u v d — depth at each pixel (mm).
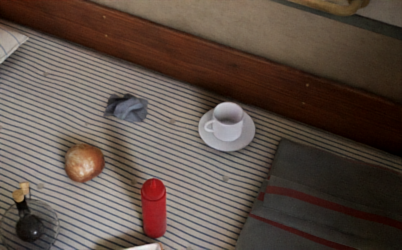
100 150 1510
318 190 1474
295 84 1571
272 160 1553
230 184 1511
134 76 1732
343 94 1525
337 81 1527
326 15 1393
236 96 1702
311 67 1531
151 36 1675
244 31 1541
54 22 1812
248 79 1632
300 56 1520
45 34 1859
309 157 1482
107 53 1810
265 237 1370
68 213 1434
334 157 1468
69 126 1608
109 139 1581
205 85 1725
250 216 1405
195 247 1395
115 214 1434
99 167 1484
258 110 1676
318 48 1478
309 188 1451
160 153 1559
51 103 1653
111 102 1662
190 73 1715
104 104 1659
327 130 1643
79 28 1783
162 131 1609
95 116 1636
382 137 1574
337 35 1425
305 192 1429
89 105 1656
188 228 1420
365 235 1369
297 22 1448
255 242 1360
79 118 1630
